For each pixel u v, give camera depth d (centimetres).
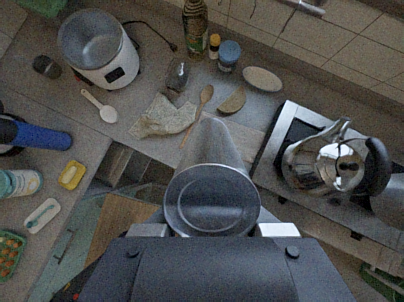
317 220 61.9
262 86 66.5
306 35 52.3
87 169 64.6
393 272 60.0
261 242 6.9
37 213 63.0
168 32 69.5
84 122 66.3
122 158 104.8
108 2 71.1
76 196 63.7
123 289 6.8
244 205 10.7
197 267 5.9
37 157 65.2
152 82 67.6
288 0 41.3
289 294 5.2
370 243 61.0
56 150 65.4
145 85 67.5
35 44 69.6
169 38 69.2
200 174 10.1
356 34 46.0
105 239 76.0
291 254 7.6
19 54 69.3
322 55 56.2
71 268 92.5
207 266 5.9
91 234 96.9
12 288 60.9
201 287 5.4
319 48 54.4
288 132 56.9
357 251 60.8
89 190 85.6
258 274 5.6
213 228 11.6
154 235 10.0
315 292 6.4
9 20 66.5
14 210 63.5
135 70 63.5
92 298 6.5
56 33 70.0
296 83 66.9
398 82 53.1
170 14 67.7
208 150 12.0
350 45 49.3
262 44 62.2
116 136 65.7
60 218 63.0
